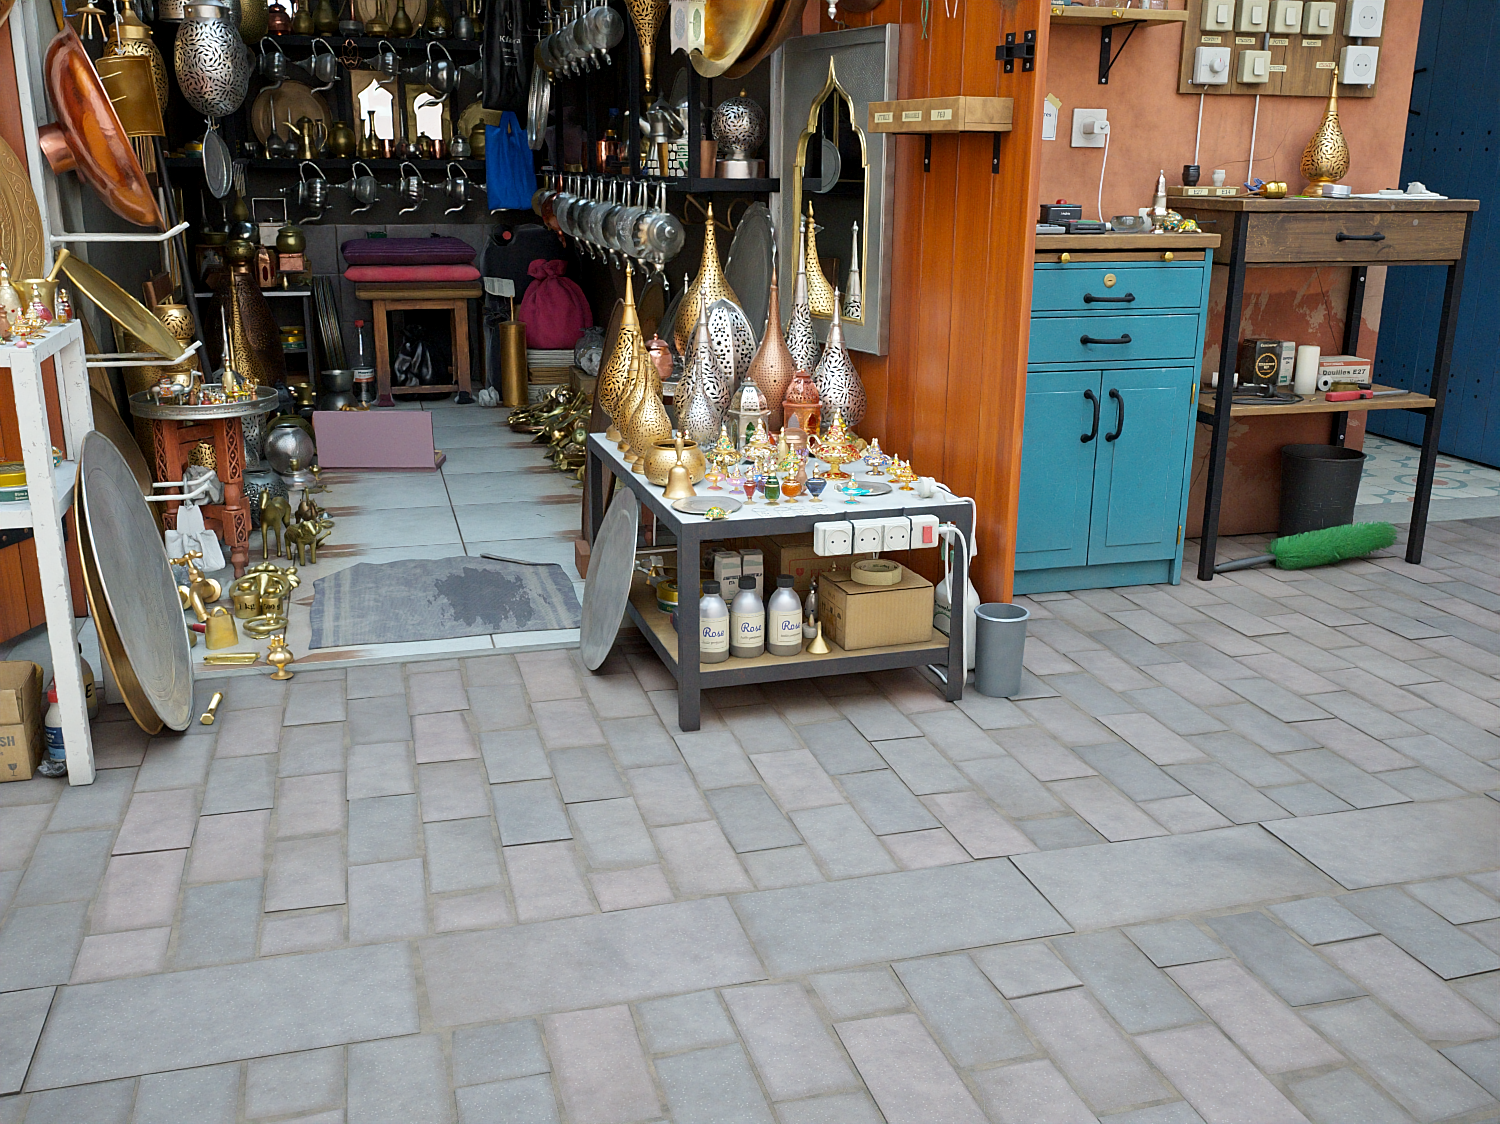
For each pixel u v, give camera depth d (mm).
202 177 5473
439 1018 1536
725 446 2498
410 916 1739
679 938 1693
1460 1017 1550
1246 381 3366
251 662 2599
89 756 2085
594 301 5729
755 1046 1488
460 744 2250
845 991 1590
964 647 2408
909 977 1616
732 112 3181
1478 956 1667
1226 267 3350
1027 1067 1458
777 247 3149
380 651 2671
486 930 1712
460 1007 1556
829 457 2491
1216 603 3018
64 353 2229
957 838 1954
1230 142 3262
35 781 2107
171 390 2927
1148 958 1666
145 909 1750
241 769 2153
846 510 2301
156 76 3139
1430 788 2120
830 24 2853
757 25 2592
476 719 2360
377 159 5415
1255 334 3423
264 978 1605
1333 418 3548
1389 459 4500
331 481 4075
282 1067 1447
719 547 2882
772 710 2402
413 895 1788
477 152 5545
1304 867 1881
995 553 2537
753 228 3230
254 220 5111
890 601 2403
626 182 3577
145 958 1642
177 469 3003
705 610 2312
